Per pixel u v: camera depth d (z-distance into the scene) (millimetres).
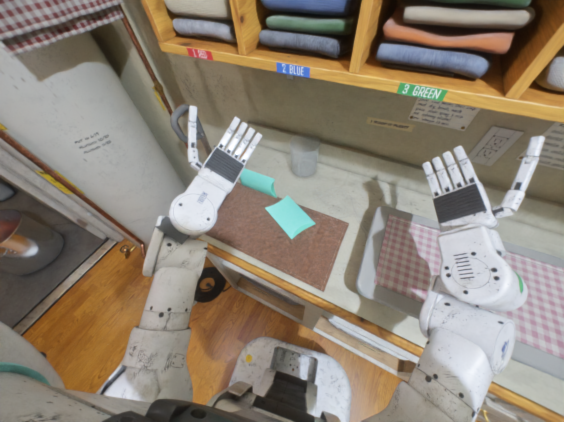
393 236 601
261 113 876
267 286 1046
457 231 348
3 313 1487
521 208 671
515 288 293
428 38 316
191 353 1306
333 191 817
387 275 540
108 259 1689
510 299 298
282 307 1318
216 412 103
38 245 1579
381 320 561
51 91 731
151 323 336
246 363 952
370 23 319
